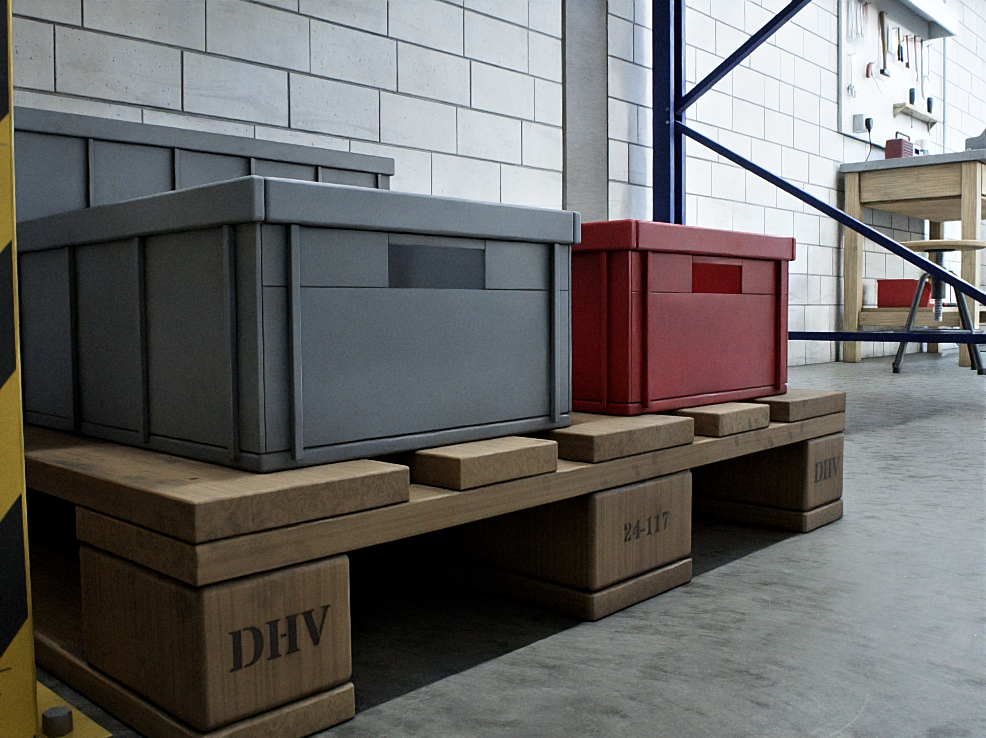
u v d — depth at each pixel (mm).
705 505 1059
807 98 3792
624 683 591
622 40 2840
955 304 4264
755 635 675
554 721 536
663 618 715
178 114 1797
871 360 4181
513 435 753
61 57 1623
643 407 825
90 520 545
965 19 5305
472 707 557
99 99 1681
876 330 4426
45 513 1098
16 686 451
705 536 973
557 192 2640
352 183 1340
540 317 711
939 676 591
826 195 3955
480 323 664
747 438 874
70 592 713
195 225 561
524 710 552
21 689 452
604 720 537
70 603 686
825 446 1005
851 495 1175
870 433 1753
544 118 2587
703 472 1059
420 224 610
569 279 735
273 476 530
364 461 582
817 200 2533
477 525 786
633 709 551
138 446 640
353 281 579
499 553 770
